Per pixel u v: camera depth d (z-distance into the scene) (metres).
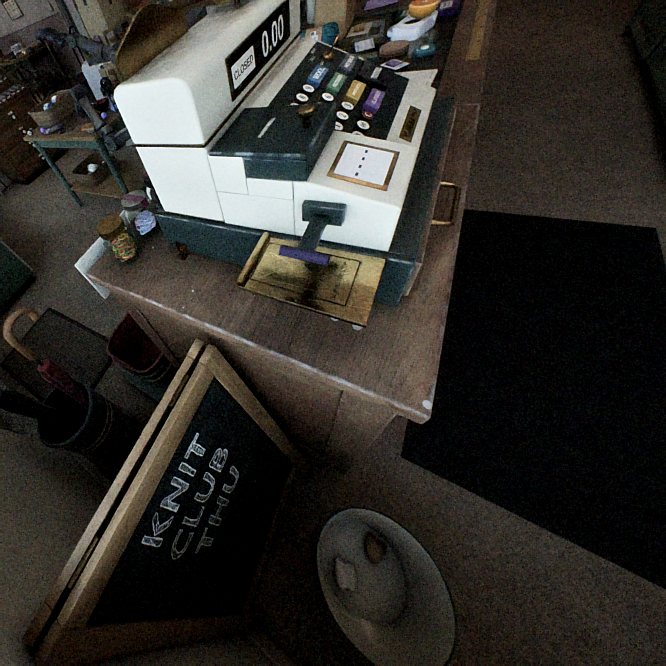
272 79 0.500
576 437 0.900
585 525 0.795
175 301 0.573
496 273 1.266
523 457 0.909
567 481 0.852
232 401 0.621
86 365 1.640
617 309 1.062
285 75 0.507
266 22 0.458
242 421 0.661
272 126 0.402
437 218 0.506
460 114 0.650
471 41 0.821
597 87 1.742
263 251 0.448
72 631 0.381
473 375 1.073
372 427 0.500
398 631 0.739
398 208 0.330
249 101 0.475
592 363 0.992
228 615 0.702
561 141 1.586
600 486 0.827
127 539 0.436
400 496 0.942
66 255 2.392
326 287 0.377
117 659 0.456
